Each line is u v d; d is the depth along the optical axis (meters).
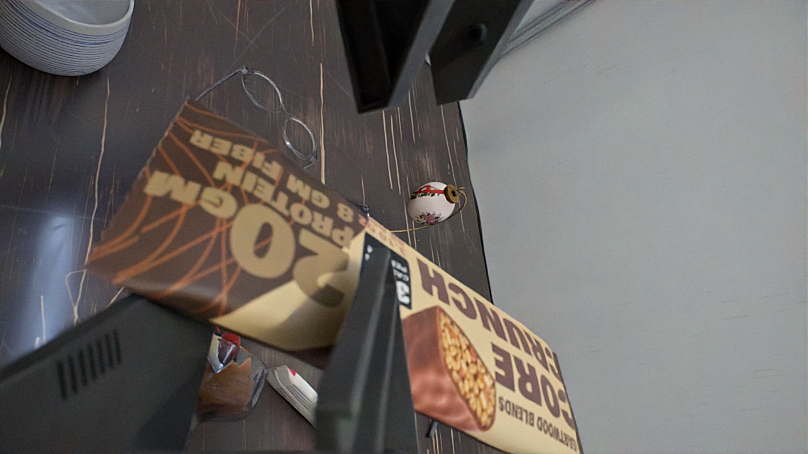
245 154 0.121
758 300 0.569
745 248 0.586
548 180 0.799
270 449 0.444
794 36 0.591
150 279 0.089
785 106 0.590
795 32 0.590
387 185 0.704
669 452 0.596
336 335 0.112
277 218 0.118
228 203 0.109
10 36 0.357
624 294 0.677
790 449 0.520
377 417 0.067
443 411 0.132
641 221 0.677
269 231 0.113
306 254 0.118
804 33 0.584
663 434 0.606
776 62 0.601
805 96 0.578
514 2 0.128
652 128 0.695
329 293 0.117
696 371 0.598
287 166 0.130
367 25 0.105
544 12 0.840
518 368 0.164
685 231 0.635
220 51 0.550
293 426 0.469
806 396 0.520
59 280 0.363
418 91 0.860
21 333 0.336
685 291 0.625
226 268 0.100
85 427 0.072
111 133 0.427
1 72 0.378
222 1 0.577
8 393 0.059
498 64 0.916
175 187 0.104
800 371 0.529
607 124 0.737
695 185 0.637
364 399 0.071
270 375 0.454
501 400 0.149
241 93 0.553
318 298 0.113
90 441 0.074
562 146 0.784
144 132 0.451
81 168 0.399
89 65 0.395
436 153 0.839
